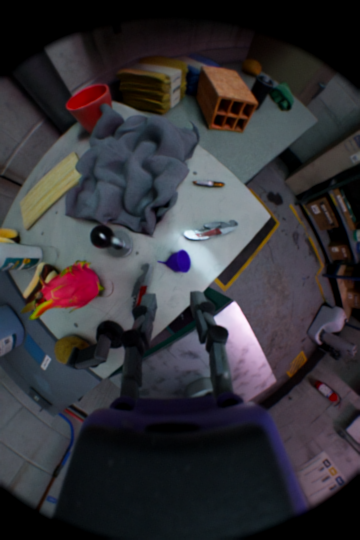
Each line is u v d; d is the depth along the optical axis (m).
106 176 0.168
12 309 0.257
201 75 0.144
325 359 1.214
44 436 0.256
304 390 1.174
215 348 0.057
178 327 0.969
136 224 0.222
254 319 1.322
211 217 0.237
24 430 0.210
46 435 0.267
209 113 0.221
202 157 0.216
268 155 0.278
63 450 0.260
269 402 1.483
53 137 0.210
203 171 0.221
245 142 0.272
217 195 0.230
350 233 0.699
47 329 0.278
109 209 0.182
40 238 0.231
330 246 1.052
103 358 0.158
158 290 0.255
